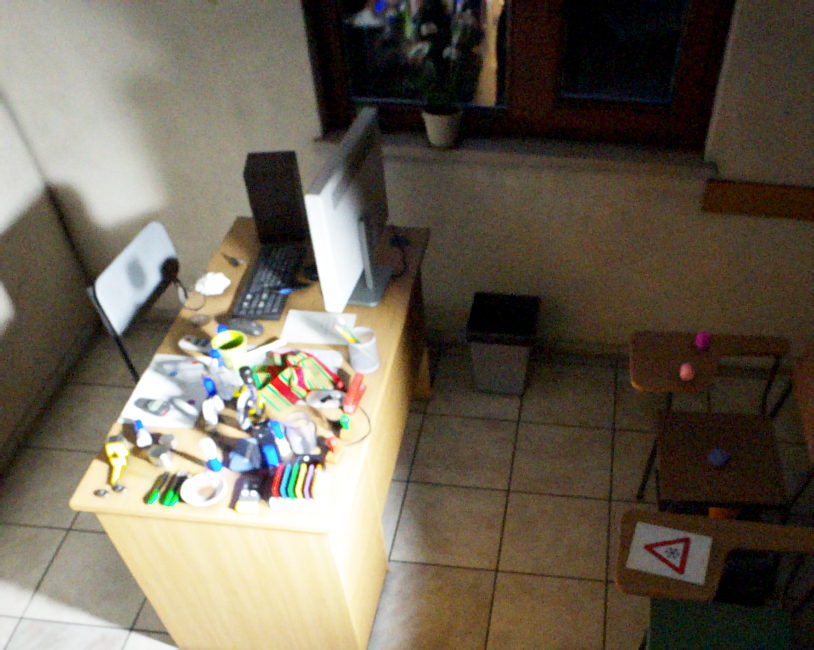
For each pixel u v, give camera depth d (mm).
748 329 3356
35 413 3239
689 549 2003
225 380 2277
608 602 2754
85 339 3528
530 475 3112
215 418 2168
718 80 2671
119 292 2523
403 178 2990
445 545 2897
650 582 1944
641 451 3196
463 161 2899
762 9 2255
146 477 2057
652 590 1929
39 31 2725
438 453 3177
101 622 2682
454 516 2981
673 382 2386
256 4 2560
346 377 2300
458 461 3153
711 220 2989
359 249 2408
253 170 2508
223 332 2275
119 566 2822
